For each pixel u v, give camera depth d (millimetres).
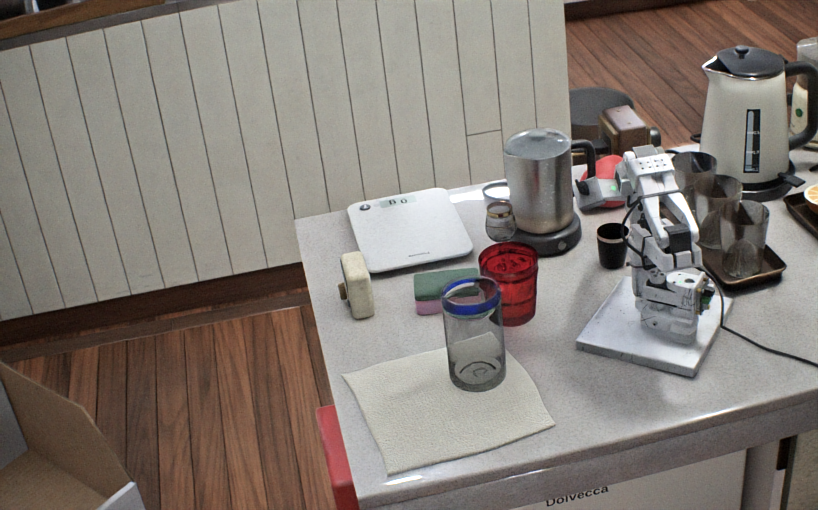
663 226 1485
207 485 2593
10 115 2804
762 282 1619
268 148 3021
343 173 3107
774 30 4643
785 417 1426
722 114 1786
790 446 1507
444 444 1398
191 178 3014
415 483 1346
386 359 1564
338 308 1681
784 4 4905
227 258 3159
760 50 1801
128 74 2828
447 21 2951
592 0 4893
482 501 1377
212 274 3174
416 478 1354
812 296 1586
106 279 3106
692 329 1499
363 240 1805
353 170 3109
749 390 1426
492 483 1366
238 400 2861
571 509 1525
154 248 3093
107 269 3092
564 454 1368
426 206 1878
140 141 2927
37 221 2971
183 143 2959
